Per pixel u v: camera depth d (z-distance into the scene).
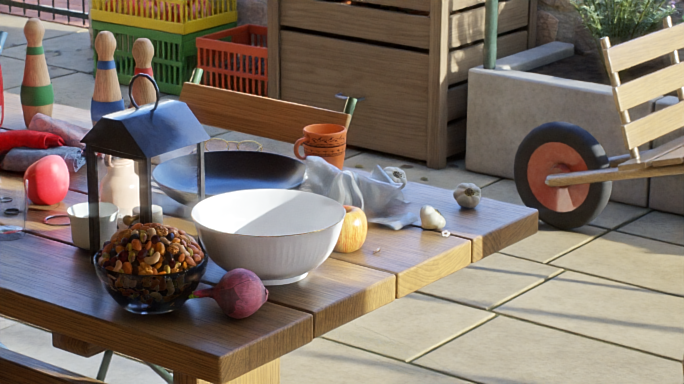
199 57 6.838
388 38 5.981
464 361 4.352
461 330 4.553
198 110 3.568
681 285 4.892
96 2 7.134
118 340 2.510
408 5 5.897
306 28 6.192
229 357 2.409
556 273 4.988
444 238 2.888
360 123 6.142
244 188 3.115
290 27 6.272
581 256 5.121
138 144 2.617
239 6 7.201
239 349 2.425
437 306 4.719
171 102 2.736
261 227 2.800
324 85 6.202
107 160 2.858
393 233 2.911
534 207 5.377
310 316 2.548
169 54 6.923
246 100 3.507
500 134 5.836
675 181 5.474
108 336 2.521
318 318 2.571
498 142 5.849
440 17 5.814
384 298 2.703
